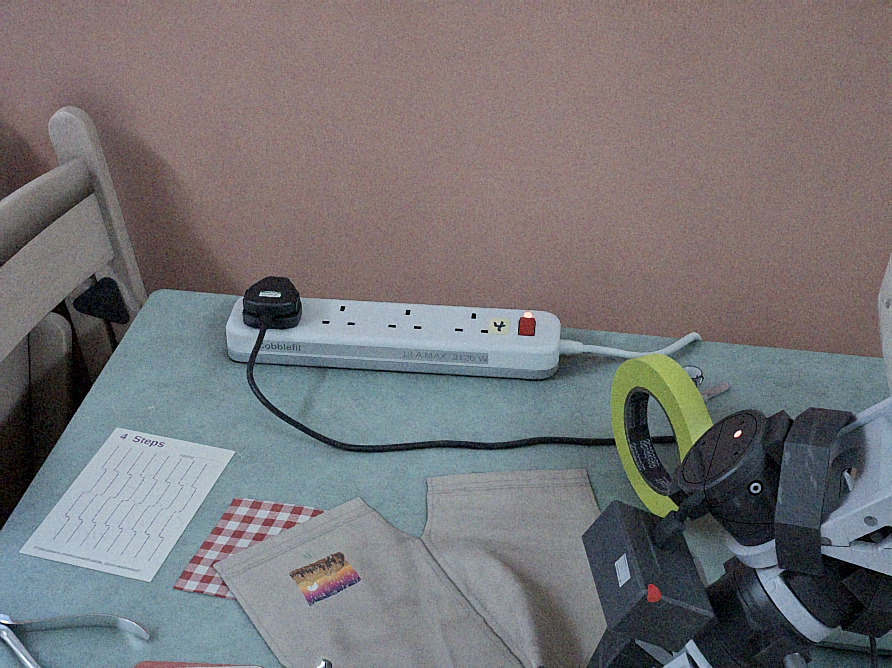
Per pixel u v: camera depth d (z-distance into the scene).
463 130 1.206
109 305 1.321
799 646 0.686
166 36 1.201
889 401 0.678
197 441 1.070
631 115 1.170
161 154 1.275
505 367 1.129
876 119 1.135
